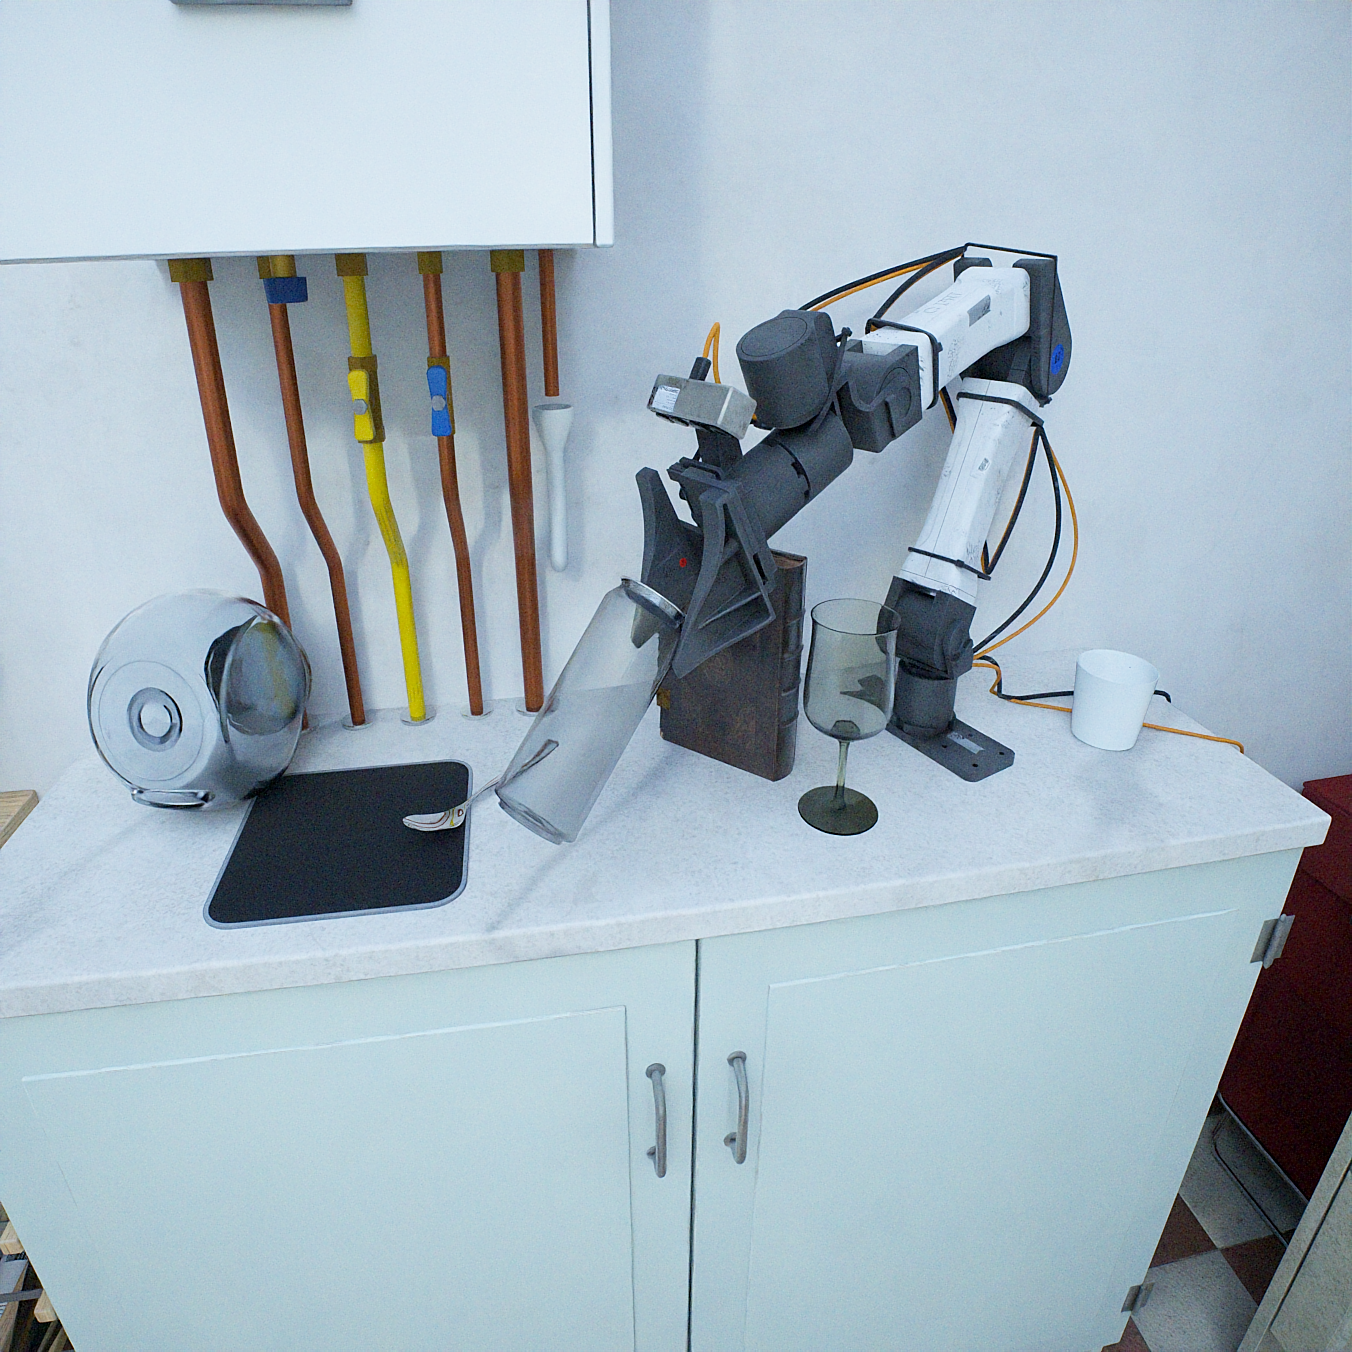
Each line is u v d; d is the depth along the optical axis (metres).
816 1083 0.760
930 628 0.799
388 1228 0.740
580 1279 0.812
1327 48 0.848
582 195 0.520
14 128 0.456
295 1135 0.681
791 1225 0.835
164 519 0.831
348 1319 0.779
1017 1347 1.012
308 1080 0.661
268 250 0.502
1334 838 1.125
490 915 0.648
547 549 0.910
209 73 0.463
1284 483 1.038
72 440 0.790
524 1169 0.739
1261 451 1.015
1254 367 0.971
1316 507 1.060
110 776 0.818
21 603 0.837
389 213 0.505
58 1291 0.710
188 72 0.461
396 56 0.476
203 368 0.684
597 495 0.898
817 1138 0.790
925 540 0.821
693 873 0.691
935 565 0.808
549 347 0.771
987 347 0.730
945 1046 0.772
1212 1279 1.214
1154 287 0.914
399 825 0.745
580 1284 0.815
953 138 0.823
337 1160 0.699
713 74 0.768
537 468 0.877
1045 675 1.004
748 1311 0.881
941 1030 0.763
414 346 0.813
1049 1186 0.890
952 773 0.818
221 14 0.454
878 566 0.984
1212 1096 0.889
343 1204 0.719
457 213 0.512
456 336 0.816
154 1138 0.658
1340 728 1.213
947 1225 0.883
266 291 0.590
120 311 0.757
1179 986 0.801
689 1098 0.745
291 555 0.866
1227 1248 1.254
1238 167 0.880
